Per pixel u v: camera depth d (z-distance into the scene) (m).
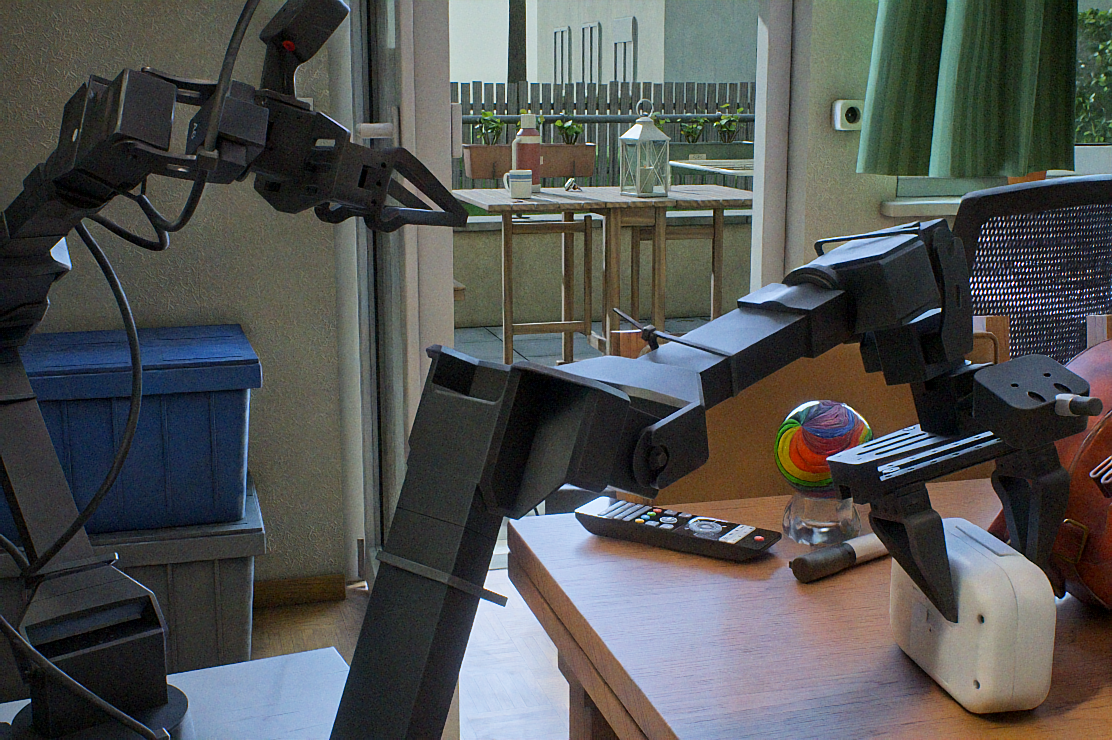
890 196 3.238
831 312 0.709
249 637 2.629
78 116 0.872
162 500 2.527
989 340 1.393
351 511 3.138
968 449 0.808
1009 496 0.839
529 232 5.292
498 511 0.545
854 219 3.225
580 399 0.542
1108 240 1.907
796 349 0.694
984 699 0.797
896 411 1.366
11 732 0.982
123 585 1.023
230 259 2.861
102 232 2.783
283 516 2.995
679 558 1.088
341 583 3.047
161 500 2.526
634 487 0.572
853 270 0.721
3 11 2.657
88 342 2.645
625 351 1.316
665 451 0.577
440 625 0.533
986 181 3.411
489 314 6.534
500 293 6.528
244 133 0.833
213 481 2.542
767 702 0.834
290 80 0.864
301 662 1.297
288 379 2.941
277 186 0.946
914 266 0.728
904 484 0.793
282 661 1.300
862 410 1.358
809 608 0.984
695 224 6.700
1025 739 0.787
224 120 0.827
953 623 0.823
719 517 1.191
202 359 2.489
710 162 4.081
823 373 1.344
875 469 0.785
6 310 1.086
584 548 1.111
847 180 3.201
